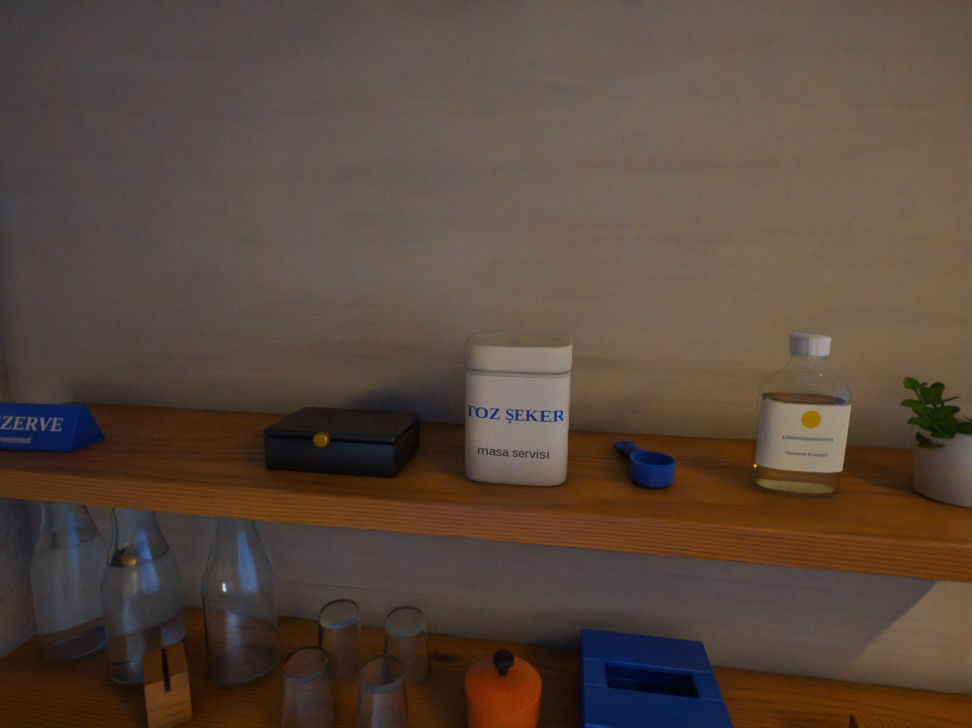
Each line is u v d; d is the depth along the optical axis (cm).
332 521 48.4
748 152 59.8
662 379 65.4
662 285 63.6
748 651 69.7
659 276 63.5
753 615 68.8
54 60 70.2
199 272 72.2
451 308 67.9
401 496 47.7
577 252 64.4
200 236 71.3
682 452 60.0
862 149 58.1
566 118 62.0
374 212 67.3
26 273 76.2
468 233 66.0
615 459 57.6
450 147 64.5
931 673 66.6
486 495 48.2
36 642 73.2
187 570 80.7
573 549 70.9
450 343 68.7
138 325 74.9
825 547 42.2
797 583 67.2
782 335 62.5
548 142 62.8
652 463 52.9
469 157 64.4
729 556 43.4
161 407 75.8
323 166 67.2
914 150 57.4
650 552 44.4
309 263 69.7
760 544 42.9
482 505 46.2
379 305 69.2
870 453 60.5
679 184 61.4
